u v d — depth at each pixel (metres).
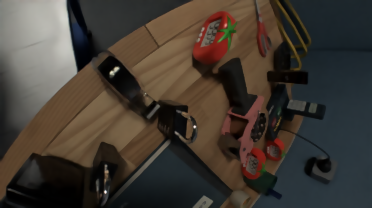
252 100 0.278
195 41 0.238
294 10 0.692
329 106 0.472
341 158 0.315
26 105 0.185
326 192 0.283
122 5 0.786
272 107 0.385
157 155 0.226
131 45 0.185
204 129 0.287
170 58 0.221
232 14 0.273
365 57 0.455
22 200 0.063
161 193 0.234
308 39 0.748
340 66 0.556
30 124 0.128
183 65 0.235
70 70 0.225
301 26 0.728
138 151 0.221
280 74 0.343
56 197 0.086
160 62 0.213
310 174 0.353
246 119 0.286
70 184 0.112
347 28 0.505
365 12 0.354
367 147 0.263
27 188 0.070
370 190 0.185
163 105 0.204
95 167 0.152
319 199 0.284
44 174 0.098
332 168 0.294
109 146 0.185
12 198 0.057
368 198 0.176
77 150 0.169
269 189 0.361
